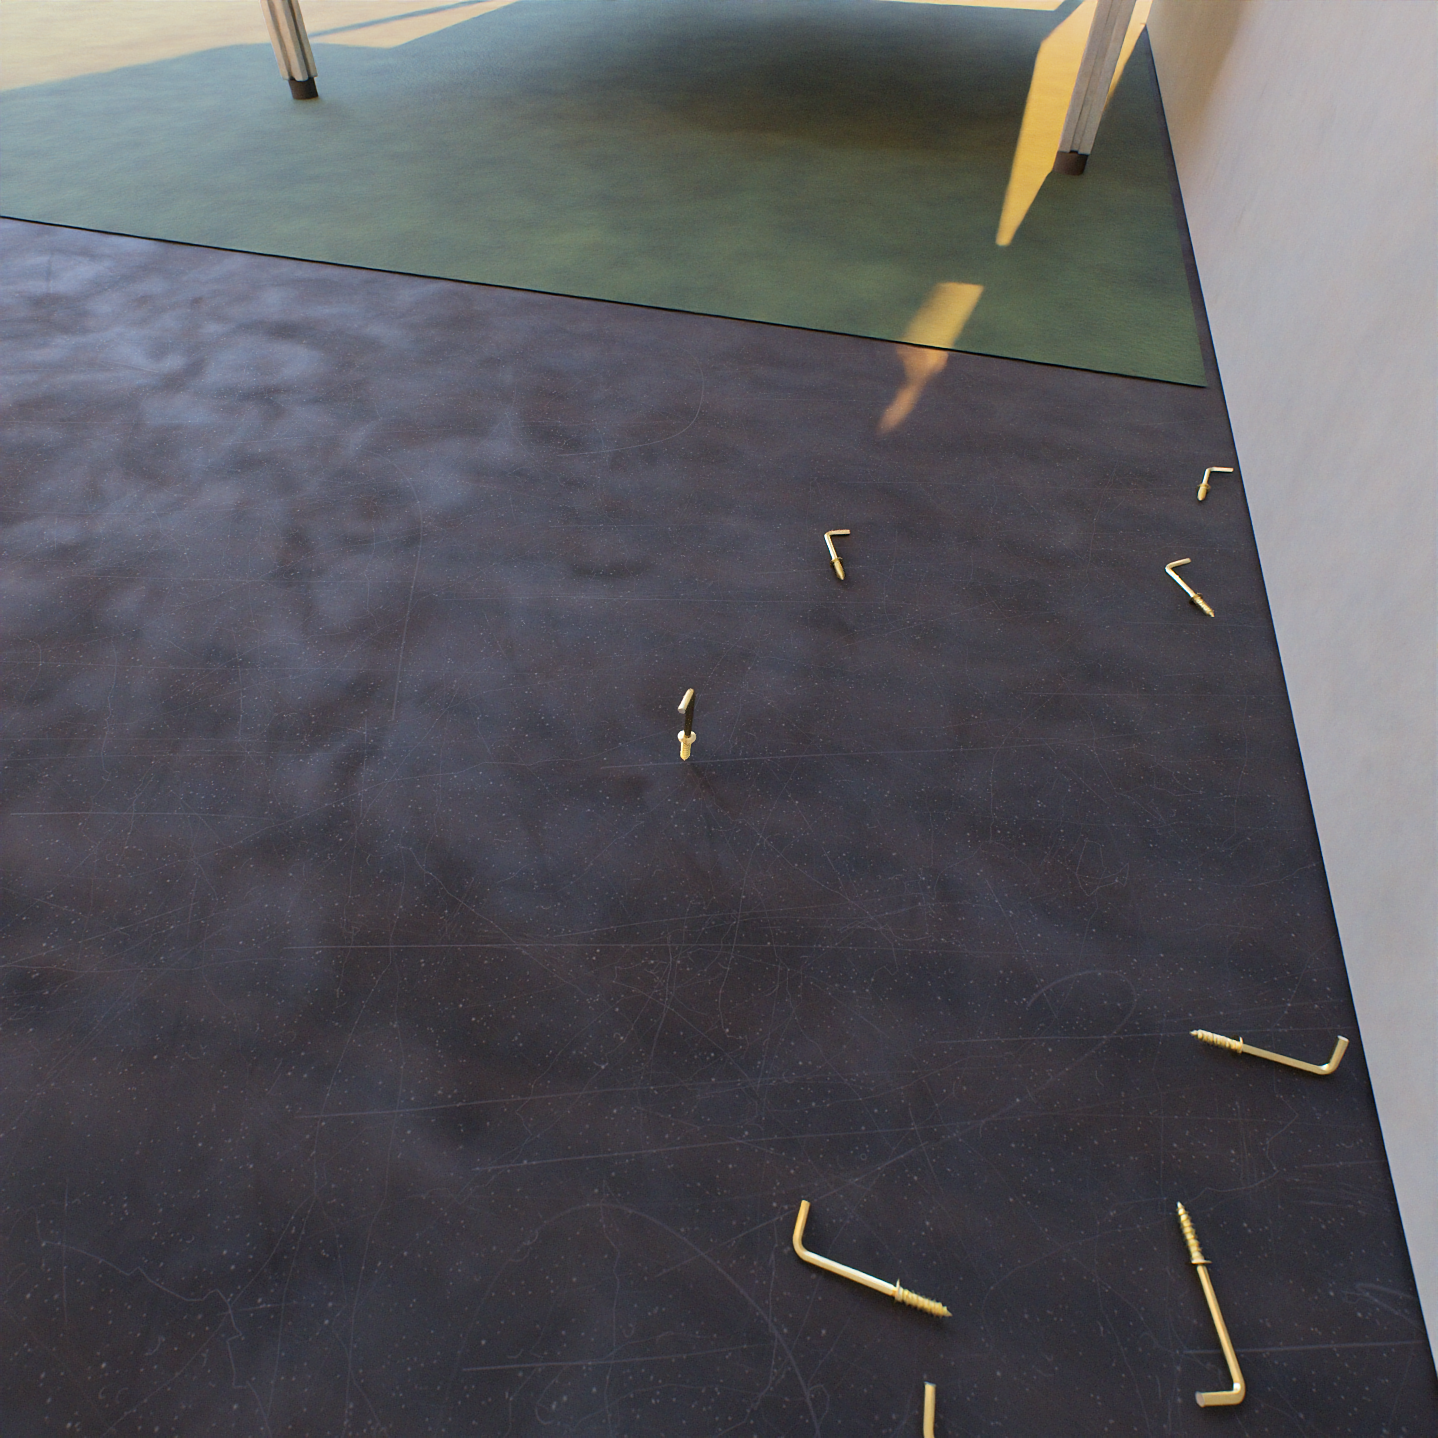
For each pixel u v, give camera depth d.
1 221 0.891
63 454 0.586
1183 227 0.905
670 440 0.602
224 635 0.464
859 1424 0.243
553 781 0.398
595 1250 0.271
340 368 0.674
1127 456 0.594
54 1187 0.282
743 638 0.464
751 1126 0.297
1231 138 0.807
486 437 0.603
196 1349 0.253
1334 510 0.431
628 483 0.565
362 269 0.811
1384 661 0.356
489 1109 0.300
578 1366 0.251
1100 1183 0.285
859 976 0.334
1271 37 0.756
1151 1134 0.295
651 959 0.339
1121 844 0.376
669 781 0.398
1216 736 0.419
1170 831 0.381
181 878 0.361
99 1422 0.242
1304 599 0.440
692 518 0.539
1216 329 0.708
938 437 0.608
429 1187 0.283
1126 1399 0.247
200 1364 0.251
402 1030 0.318
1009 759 0.409
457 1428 0.242
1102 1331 0.258
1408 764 0.325
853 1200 0.281
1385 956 0.312
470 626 0.469
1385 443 0.397
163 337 0.710
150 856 0.369
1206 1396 0.243
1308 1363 0.253
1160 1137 0.295
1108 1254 0.271
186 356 0.687
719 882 0.362
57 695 0.433
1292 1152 0.292
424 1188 0.283
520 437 0.604
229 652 0.455
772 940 0.344
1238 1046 0.310
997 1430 0.242
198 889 0.358
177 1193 0.281
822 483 0.567
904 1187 0.284
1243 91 0.805
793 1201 0.281
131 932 0.344
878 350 0.700
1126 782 0.400
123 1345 0.254
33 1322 0.258
